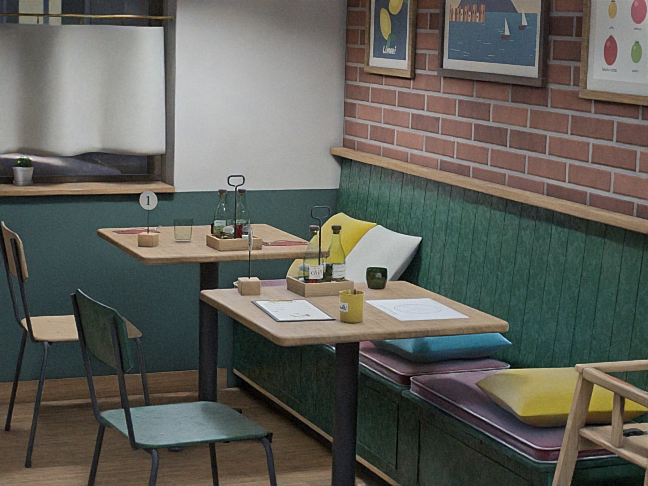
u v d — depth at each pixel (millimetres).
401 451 4878
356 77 6320
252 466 5347
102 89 6162
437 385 4660
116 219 6149
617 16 4479
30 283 6054
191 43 6157
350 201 6371
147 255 5224
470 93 5383
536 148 4967
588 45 4630
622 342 4471
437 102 5628
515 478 4185
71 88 5988
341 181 6471
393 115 5992
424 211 5726
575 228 4744
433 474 4665
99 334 4069
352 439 4462
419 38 5752
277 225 6420
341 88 6437
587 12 4612
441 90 5595
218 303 4438
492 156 5247
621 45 4464
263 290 4632
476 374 4813
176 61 6145
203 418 4298
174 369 6342
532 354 4942
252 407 6142
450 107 5531
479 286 5297
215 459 4567
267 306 4359
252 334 6190
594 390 4196
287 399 5836
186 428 4190
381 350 5119
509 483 4218
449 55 5500
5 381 6075
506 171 5159
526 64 4986
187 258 5244
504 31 5116
